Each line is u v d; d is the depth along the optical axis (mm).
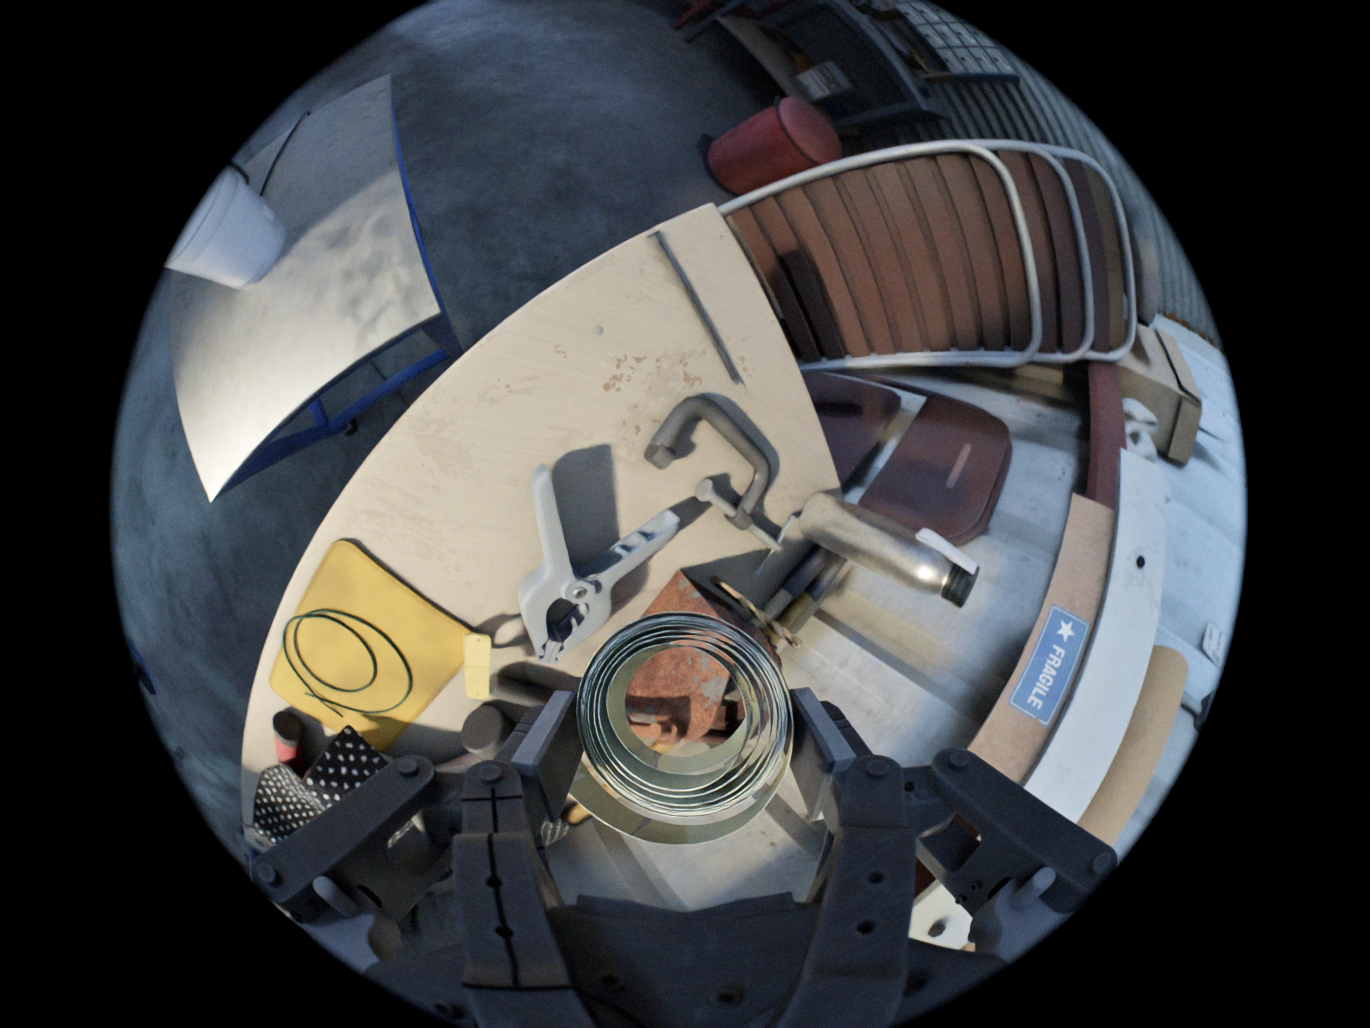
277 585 585
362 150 111
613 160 727
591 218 791
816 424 399
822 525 407
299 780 104
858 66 457
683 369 288
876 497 630
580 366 244
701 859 373
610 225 827
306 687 170
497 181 603
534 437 244
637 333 257
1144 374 186
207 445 121
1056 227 178
